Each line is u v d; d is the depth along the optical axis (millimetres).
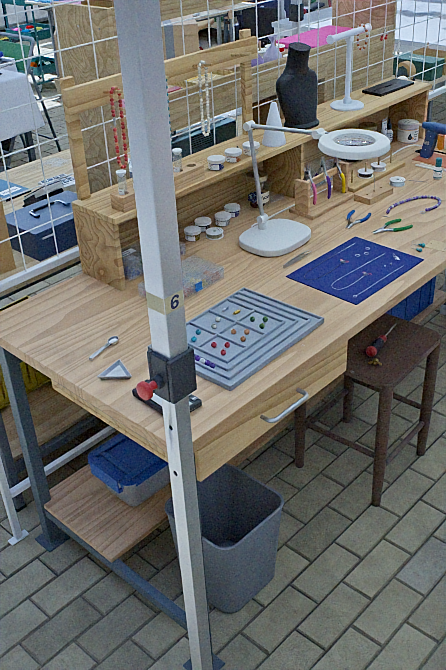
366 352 2109
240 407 1491
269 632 1916
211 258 2032
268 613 1964
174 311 1106
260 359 1613
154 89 933
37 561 2142
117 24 901
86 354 1670
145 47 900
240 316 1763
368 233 2120
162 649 1887
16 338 1738
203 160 2096
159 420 1467
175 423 1211
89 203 1874
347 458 2447
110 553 1950
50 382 2570
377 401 2688
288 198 2352
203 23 6613
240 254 2045
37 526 2261
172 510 1956
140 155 977
